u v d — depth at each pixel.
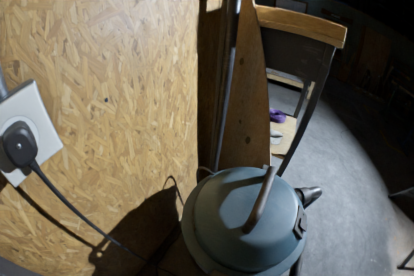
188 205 0.412
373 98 2.733
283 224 0.289
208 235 0.301
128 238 0.389
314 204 0.818
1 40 0.051
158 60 0.290
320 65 0.438
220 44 0.478
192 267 0.570
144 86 0.286
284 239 0.268
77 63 0.158
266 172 0.368
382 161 1.092
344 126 1.554
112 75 0.216
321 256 0.565
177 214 0.677
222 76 0.443
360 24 2.431
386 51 2.260
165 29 0.268
